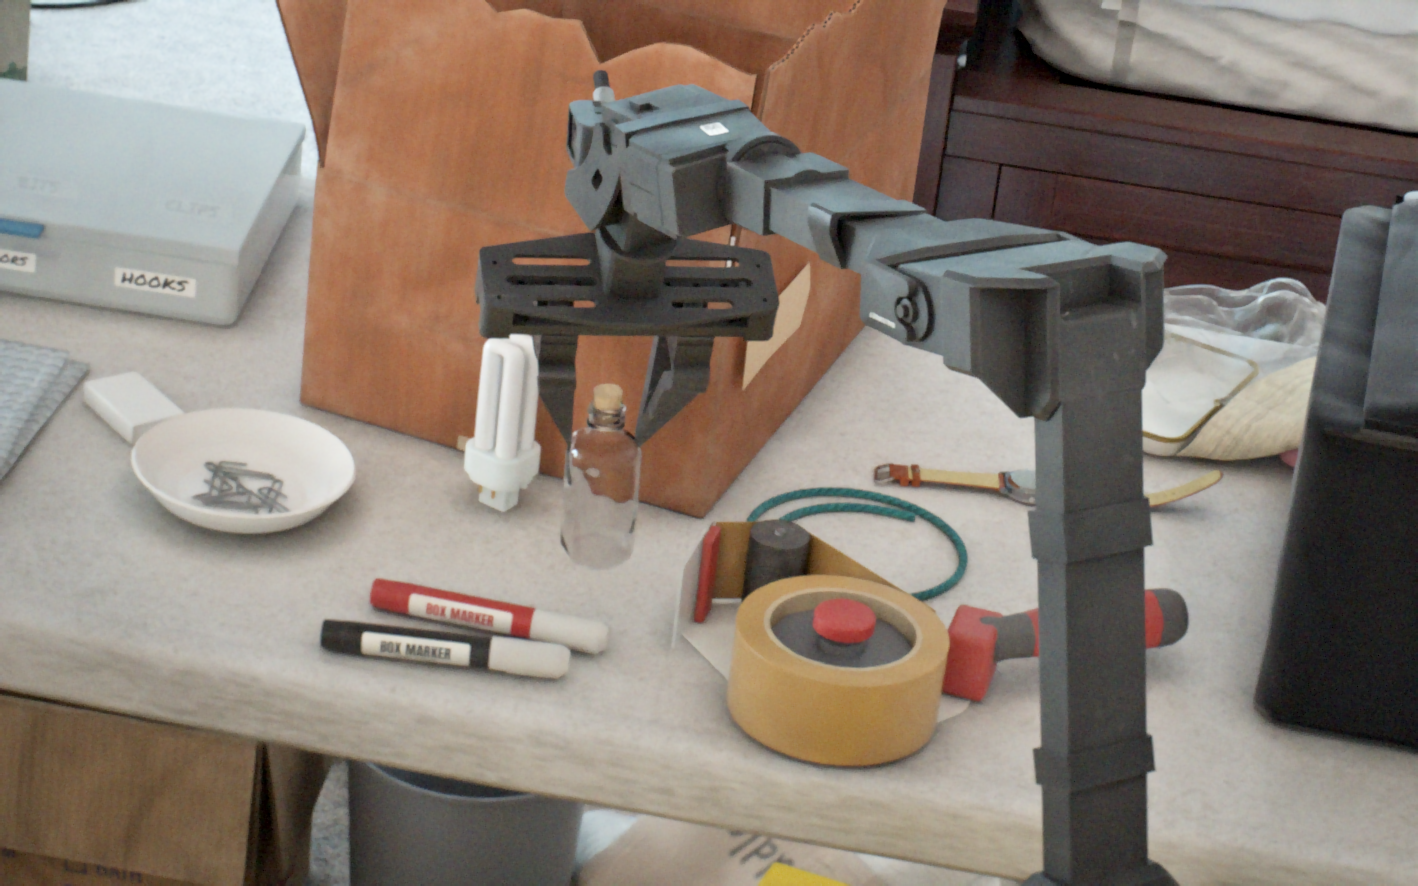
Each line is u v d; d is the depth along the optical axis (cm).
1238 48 358.7
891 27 219.7
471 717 184.9
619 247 182.1
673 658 192.3
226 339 219.4
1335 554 188.8
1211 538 212.2
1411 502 187.1
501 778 185.7
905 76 227.0
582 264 203.7
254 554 196.4
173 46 450.3
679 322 183.7
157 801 263.3
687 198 169.1
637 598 197.6
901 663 184.9
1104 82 362.6
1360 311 200.0
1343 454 186.8
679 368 186.9
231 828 263.3
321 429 205.3
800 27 235.4
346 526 200.6
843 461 215.4
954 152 354.4
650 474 206.5
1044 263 150.0
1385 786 189.0
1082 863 150.4
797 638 187.8
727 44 237.4
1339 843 183.4
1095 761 150.0
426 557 198.6
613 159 177.4
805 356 217.4
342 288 209.1
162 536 196.7
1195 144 351.2
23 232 217.6
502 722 184.8
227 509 199.4
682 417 204.5
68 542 194.7
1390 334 194.8
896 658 187.2
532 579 198.0
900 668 184.4
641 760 184.3
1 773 263.6
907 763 185.7
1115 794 151.0
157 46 449.6
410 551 199.0
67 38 448.2
